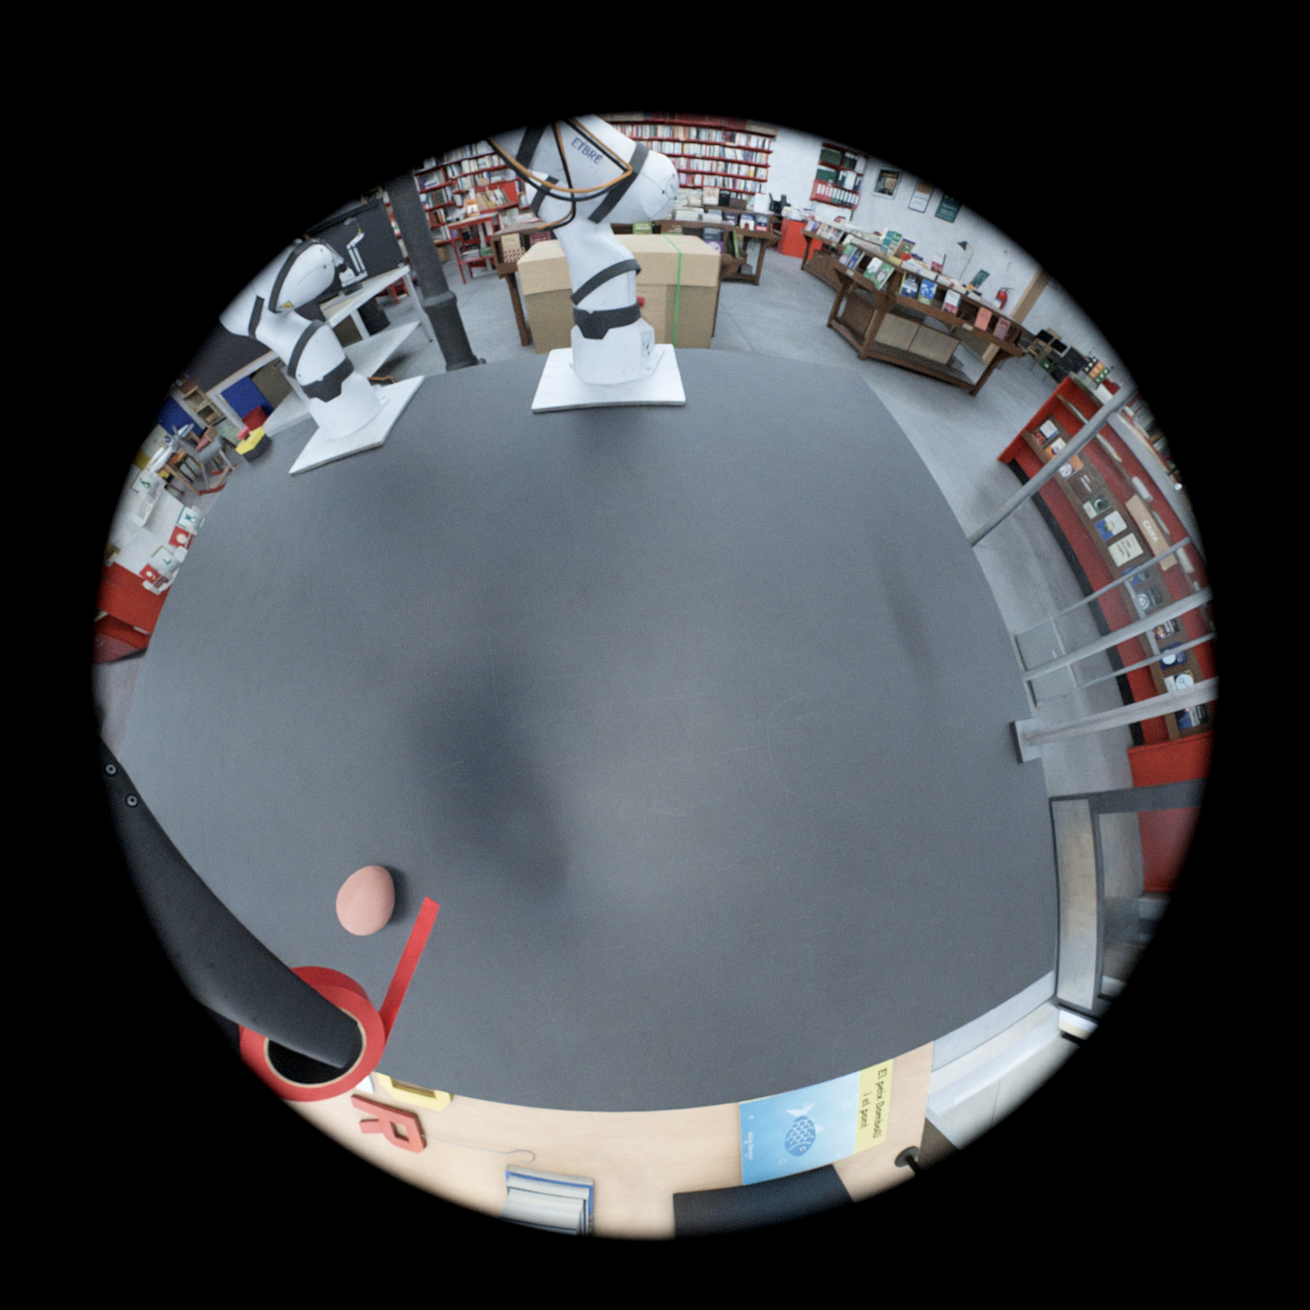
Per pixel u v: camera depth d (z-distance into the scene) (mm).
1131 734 1141
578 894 301
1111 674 799
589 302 402
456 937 279
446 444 502
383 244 1261
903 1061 341
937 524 472
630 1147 299
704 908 300
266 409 1626
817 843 320
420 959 266
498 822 320
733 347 2047
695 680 373
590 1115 322
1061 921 830
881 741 355
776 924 294
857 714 365
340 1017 55
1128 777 1057
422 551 423
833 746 353
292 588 406
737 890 306
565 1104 219
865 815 329
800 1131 299
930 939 280
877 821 327
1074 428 1192
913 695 373
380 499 461
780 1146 289
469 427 517
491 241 1240
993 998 243
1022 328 1409
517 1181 240
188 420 1836
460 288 2925
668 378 554
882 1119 292
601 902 300
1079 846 839
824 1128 298
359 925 230
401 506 454
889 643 395
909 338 2047
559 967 276
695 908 300
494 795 329
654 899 302
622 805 331
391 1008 78
